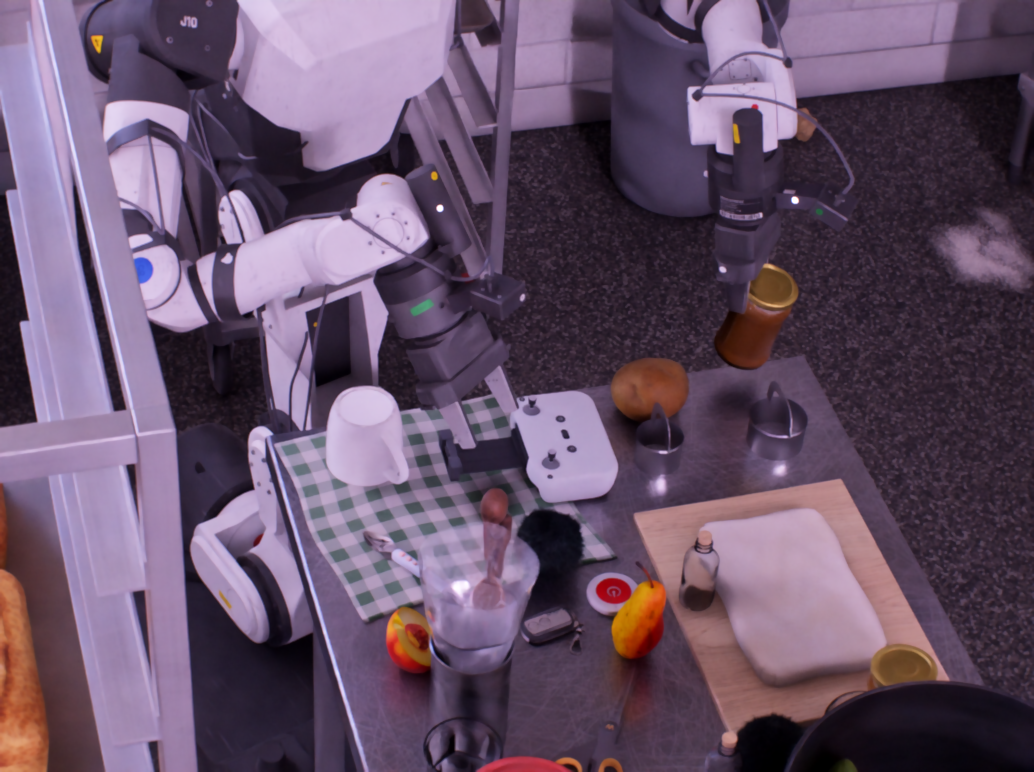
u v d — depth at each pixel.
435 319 2.449
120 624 1.709
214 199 3.756
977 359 4.282
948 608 3.799
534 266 4.405
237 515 3.382
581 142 4.716
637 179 4.518
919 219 4.594
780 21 4.304
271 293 2.446
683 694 2.488
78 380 1.677
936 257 4.505
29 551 2.180
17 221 2.060
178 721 1.627
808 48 4.812
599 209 4.551
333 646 2.508
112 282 1.551
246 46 2.548
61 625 2.113
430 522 2.657
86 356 1.697
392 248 2.406
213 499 3.401
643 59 4.321
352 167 2.829
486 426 2.784
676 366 2.795
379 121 2.707
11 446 1.426
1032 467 4.069
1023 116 4.595
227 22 2.511
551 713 2.457
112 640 1.697
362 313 2.954
